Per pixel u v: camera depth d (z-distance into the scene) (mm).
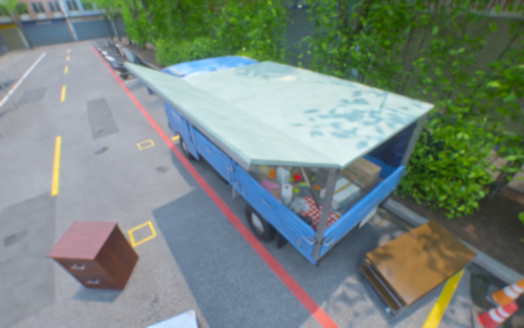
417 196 3400
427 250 2401
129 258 2640
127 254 2604
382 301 2349
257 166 3169
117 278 2396
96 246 2151
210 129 1021
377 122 1816
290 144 1325
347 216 1997
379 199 2505
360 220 2385
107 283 2410
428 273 2182
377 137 1608
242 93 2438
